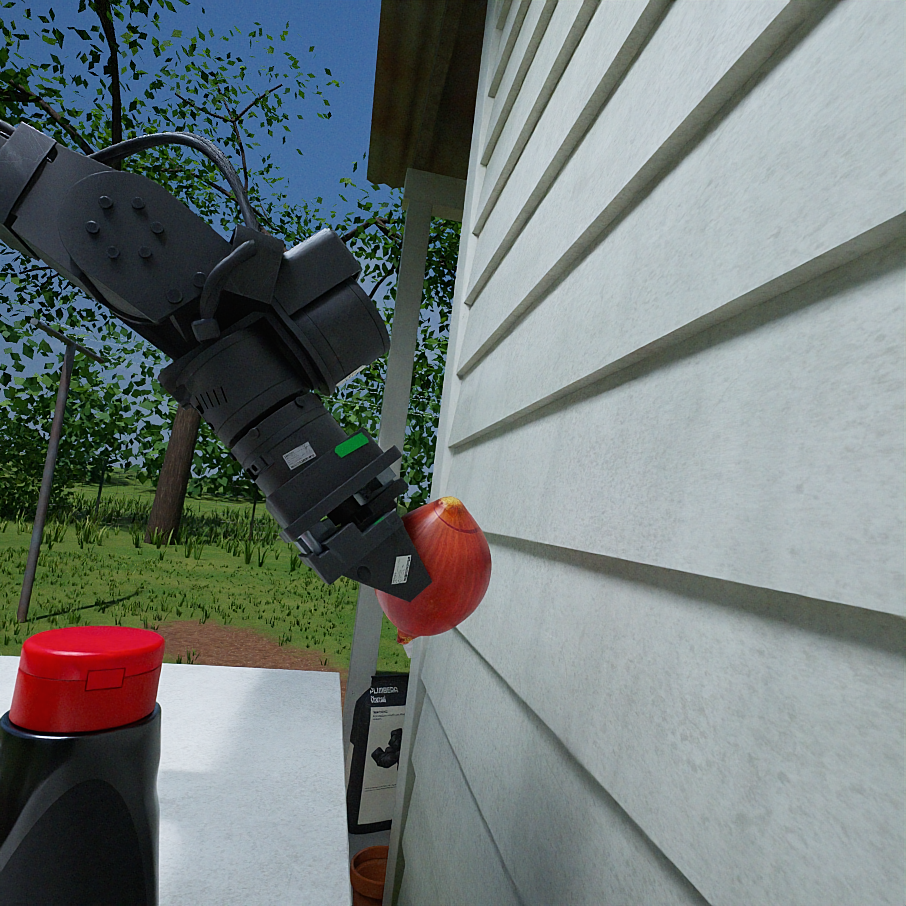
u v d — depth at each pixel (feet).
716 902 0.705
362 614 6.745
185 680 2.676
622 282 1.221
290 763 1.961
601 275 1.354
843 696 0.603
